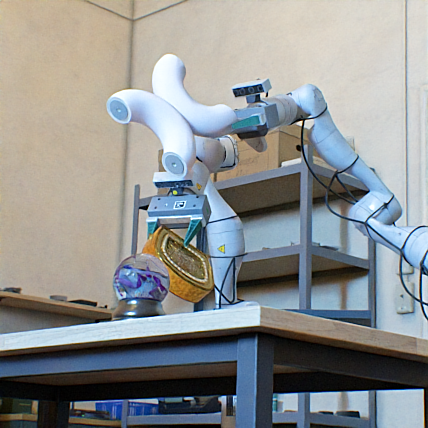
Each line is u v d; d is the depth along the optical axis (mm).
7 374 2034
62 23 5859
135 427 5047
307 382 2161
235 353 1641
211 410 4673
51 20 5807
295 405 4860
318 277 4912
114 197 5945
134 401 5176
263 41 5465
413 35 4809
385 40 4914
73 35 5903
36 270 5496
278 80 5337
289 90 5271
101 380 2533
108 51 6072
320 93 2501
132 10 6220
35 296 5468
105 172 5924
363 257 4757
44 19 5774
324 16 5206
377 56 4928
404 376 1875
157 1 6088
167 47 5986
